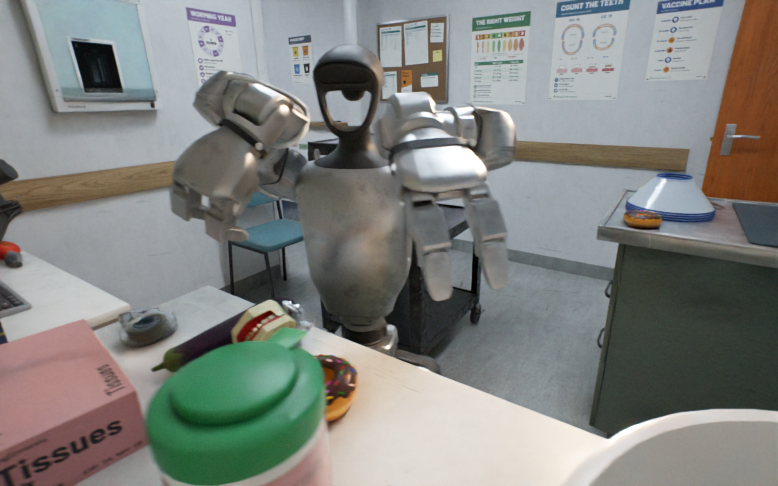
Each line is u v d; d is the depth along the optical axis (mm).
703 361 1212
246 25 2495
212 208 479
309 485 269
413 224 371
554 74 2725
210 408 240
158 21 2092
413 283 1697
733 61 2104
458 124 507
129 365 576
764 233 1146
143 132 2118
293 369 275
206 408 241
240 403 244
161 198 2248
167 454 230
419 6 3113
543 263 3123
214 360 285
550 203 2977
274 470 244
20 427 378
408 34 3207
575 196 2867
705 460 280
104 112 1964
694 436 275
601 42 2529
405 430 456
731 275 1117
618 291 1291
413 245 1642
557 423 462
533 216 3073
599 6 2484
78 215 1946
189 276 2459
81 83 1819
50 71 1730
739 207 1409
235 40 2449
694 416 279
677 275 1188
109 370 453
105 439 410
